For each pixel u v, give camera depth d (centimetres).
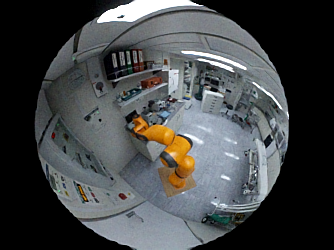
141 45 57.3
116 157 130.6
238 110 309.3
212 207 74.5
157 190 124.4
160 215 61.7
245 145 167.3
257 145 95.2
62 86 22.2
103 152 101.1
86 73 42.5
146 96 140.4
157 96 168.2
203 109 299.1
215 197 89.6
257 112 206.9
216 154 170.8
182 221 55.7
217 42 25.1
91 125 70.8
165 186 74.3
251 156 109.4
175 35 32.5
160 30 24.2
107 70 56.9
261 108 189.6
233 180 106.0
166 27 19.9
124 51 48.1
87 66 37.0
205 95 261.8
